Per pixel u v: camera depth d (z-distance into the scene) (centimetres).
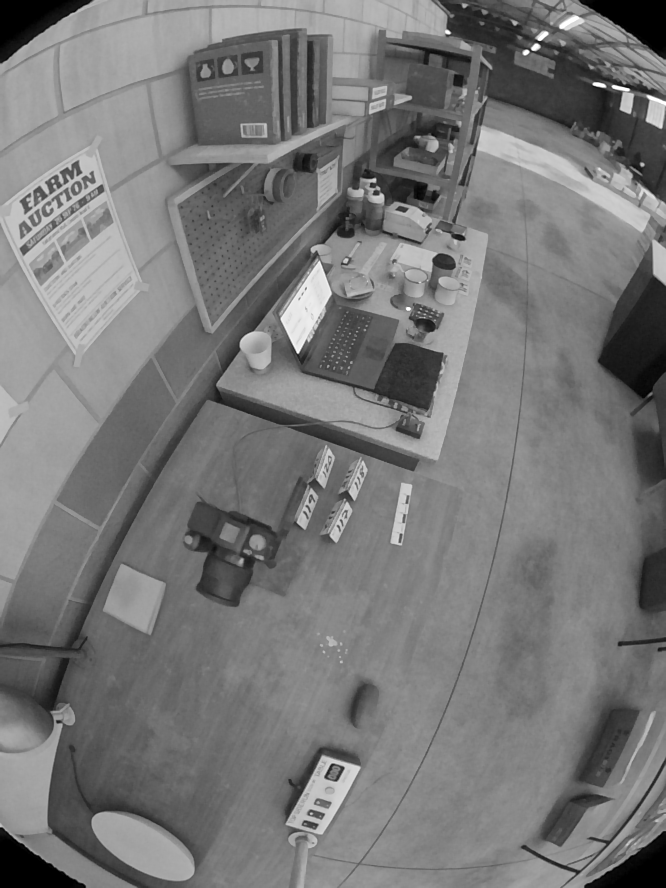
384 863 82.1
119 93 32.7
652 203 451.4
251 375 110.5
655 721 89.0
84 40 13.3
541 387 207.5
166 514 88.1
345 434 105.8
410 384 106.2
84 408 64.4
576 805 81.2
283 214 105.6
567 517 167.8
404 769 112.5
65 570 68.8
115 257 56.6
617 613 141.5
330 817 49.9
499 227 306.5
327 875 77.2
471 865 74.3
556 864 39.9
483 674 133.1
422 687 131.5
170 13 21.4
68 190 38.2
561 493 174.2
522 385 207.9
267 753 61.7
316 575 82.5
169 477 93.0
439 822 95.5
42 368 50.5
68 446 62.8
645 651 128.6
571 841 58.6
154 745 59.6
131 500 90.0
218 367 112.6
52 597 64.9
